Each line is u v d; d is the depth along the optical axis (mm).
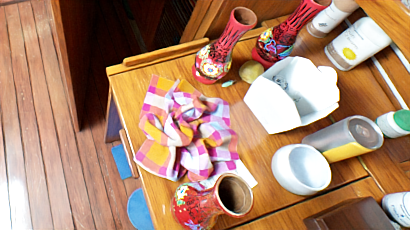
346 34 724
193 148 641
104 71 1568
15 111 1446
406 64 689
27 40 1669
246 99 705
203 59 681
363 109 709
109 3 1820
